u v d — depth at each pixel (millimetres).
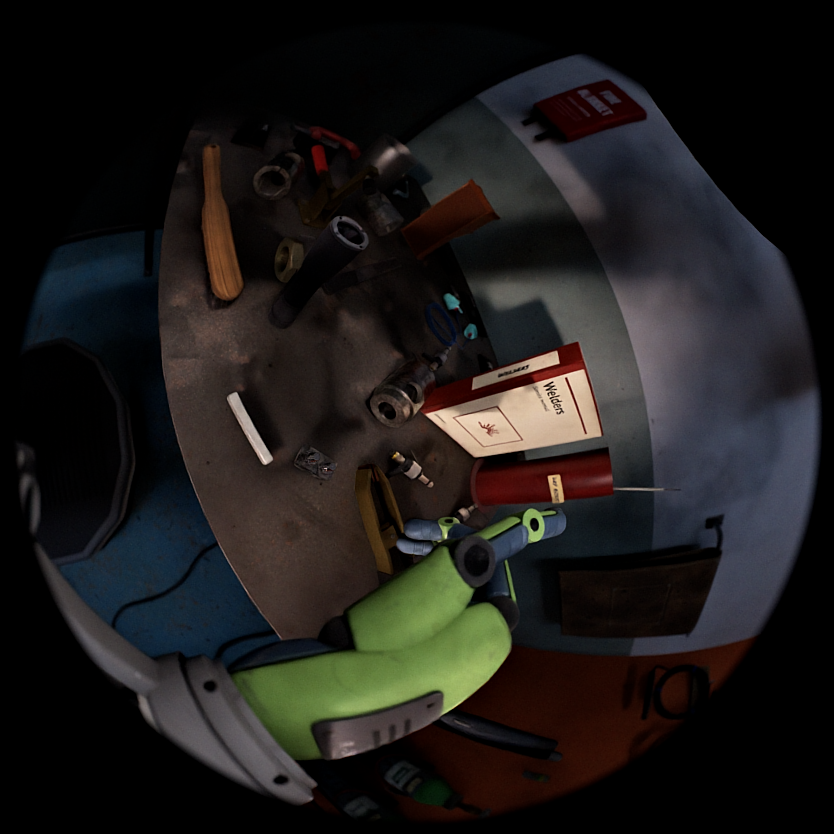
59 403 228
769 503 234
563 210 455
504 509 812
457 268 639
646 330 436
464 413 363
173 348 155
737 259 205
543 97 297
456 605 71
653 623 441
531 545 778
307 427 248
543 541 747
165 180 314
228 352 196
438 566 82
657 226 324
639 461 516
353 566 248
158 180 289
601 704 422
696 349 362
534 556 780
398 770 329
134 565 437
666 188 258
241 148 193
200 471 162
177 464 665
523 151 433
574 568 691
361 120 460
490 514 486
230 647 582
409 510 328
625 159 286
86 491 274
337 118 424
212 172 141
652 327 424
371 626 61
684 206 249
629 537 559
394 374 309
